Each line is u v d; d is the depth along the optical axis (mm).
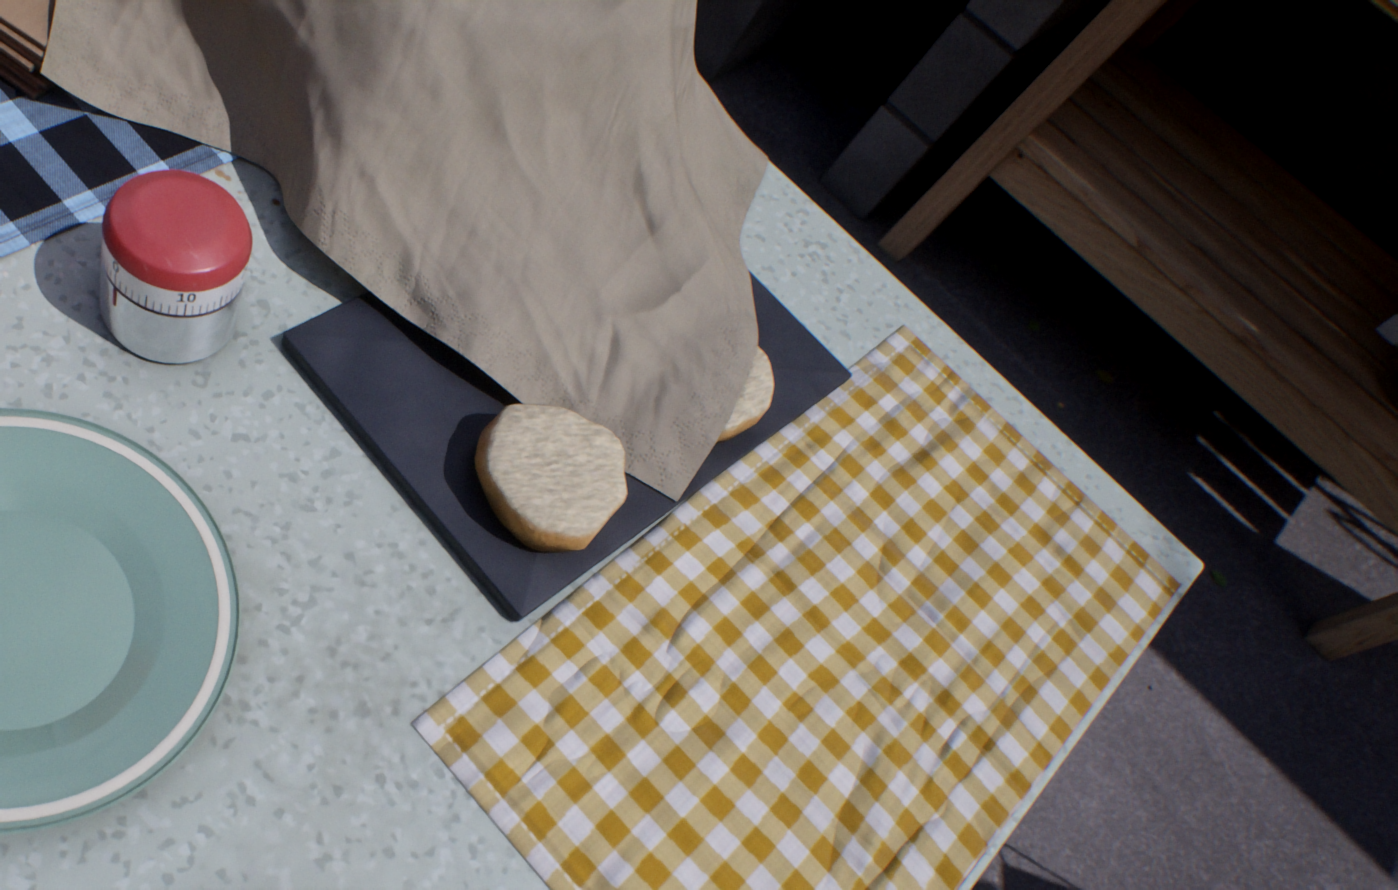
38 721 371
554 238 490
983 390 578
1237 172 1703
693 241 514
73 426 412
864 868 429
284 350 476
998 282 1884
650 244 509
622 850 407
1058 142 1614
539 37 459
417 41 449
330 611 423
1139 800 1446
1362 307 1623
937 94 1668
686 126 566
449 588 441
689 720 440
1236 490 1787
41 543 401
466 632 434
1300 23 1699
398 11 447
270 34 476
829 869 425
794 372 536
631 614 457
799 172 1887
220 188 429
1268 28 1731
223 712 394
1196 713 1542
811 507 509
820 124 1967
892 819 443
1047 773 474
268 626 414
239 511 434
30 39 483
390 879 382
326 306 493
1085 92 1700
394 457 453
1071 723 489
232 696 398
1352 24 1657
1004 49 1571
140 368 453
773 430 514
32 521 404
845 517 511
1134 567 544
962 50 1610
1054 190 1609
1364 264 1671
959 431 558
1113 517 558
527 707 425
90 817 366
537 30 458
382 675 417
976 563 519
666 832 415
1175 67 1845
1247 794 1497
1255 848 1458
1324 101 1726
